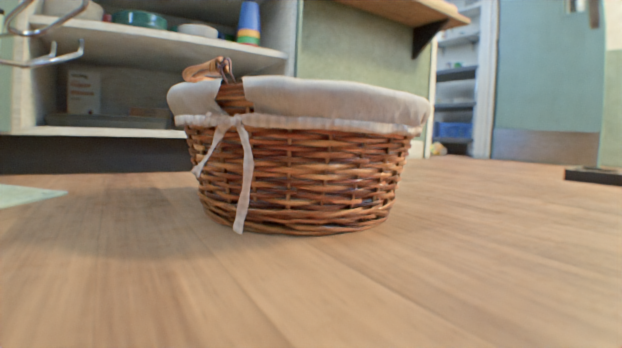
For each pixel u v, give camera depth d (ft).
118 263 0.881
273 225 1.258
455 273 0.930
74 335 0.539
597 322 0.631
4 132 2.097
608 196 2.569
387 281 0.866
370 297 0.773
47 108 3.107
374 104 1.097
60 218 1.265
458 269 0.961
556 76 7.210
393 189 1.499
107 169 2.658
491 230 1.415
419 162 5.955
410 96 1.201
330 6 5.608
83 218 1.294
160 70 4.157
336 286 0.825
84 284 0.737
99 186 2.044
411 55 6.816
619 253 1.087
